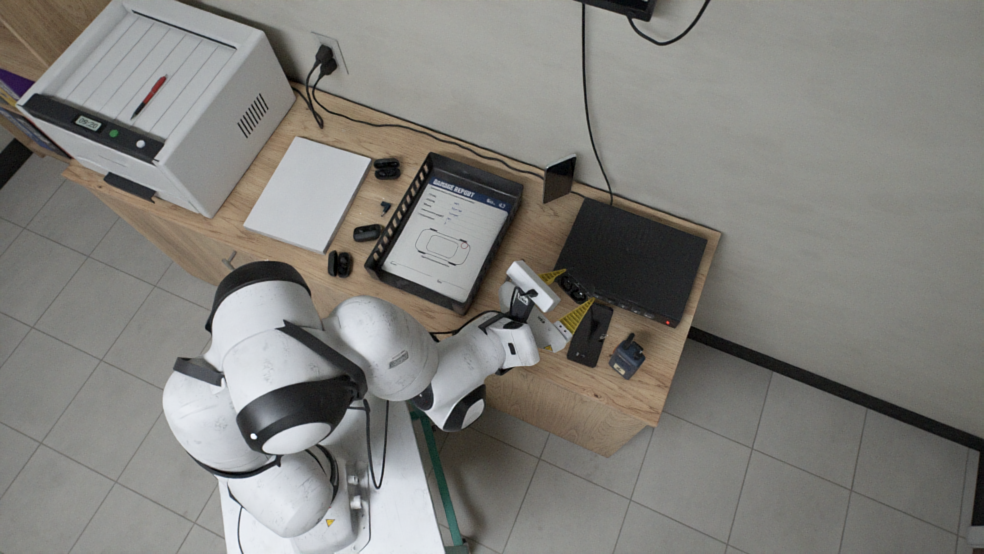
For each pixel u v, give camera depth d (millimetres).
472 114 1509
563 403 1512
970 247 1202
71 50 1434
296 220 1488
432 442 1798
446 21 1263
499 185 1505
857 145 1099
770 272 1563
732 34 1008
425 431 1812
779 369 2029
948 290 1339
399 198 1531
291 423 597
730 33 1008
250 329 629
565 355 1354
